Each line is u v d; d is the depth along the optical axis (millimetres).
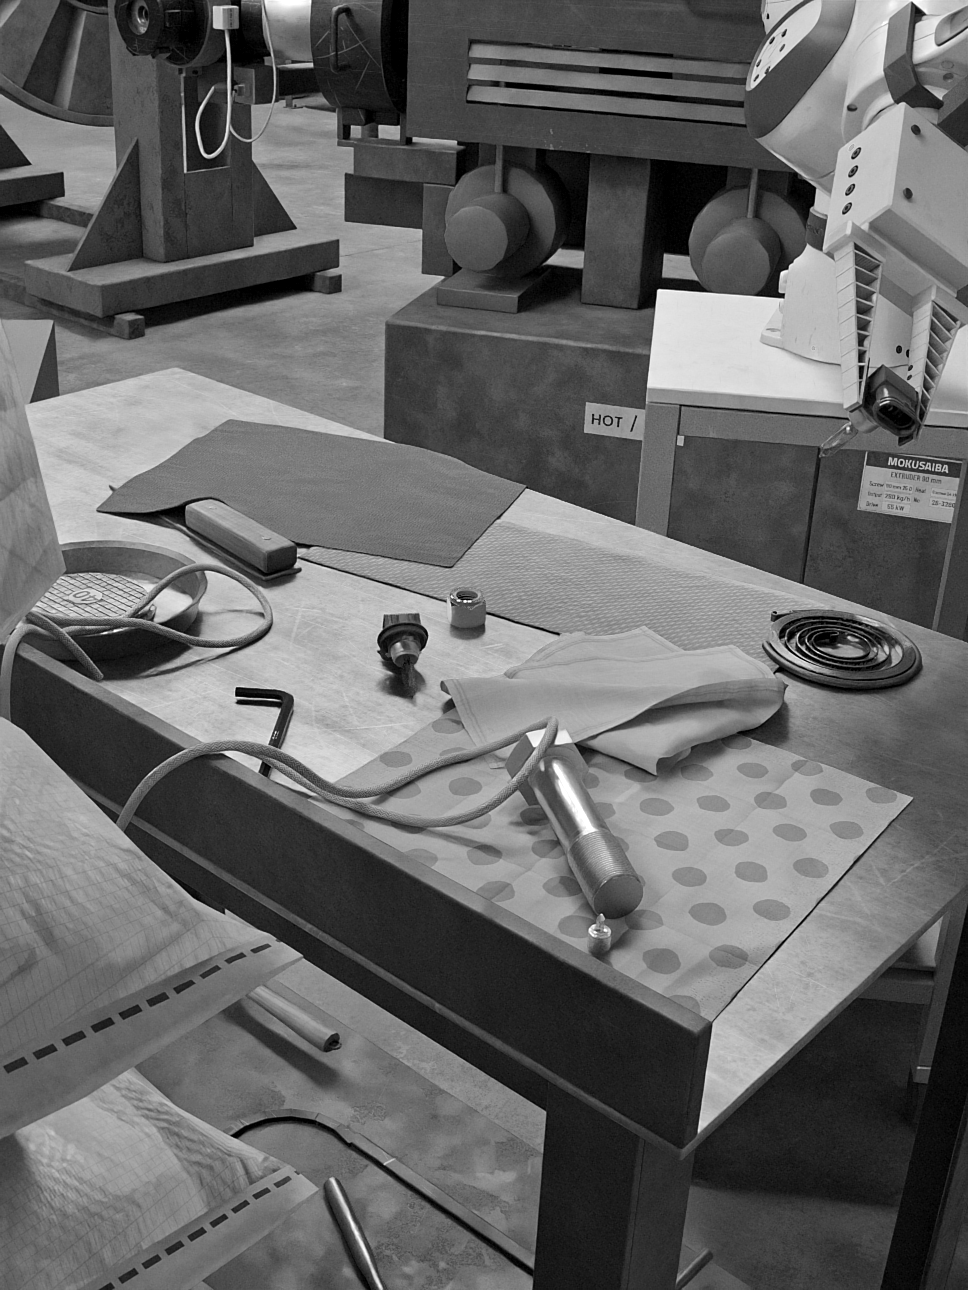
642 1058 628
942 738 941
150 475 1262
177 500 1214
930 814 864
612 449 2529
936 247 837
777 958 745
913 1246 1216
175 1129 537
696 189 2815
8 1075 419
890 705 975
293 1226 1393
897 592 2496
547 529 1205
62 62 4807
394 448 1349
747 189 2535
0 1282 480
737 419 1501
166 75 4552
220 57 2744
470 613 1040
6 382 389
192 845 801
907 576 2480
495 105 2618
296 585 1096
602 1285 717
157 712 930
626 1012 626
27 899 432
